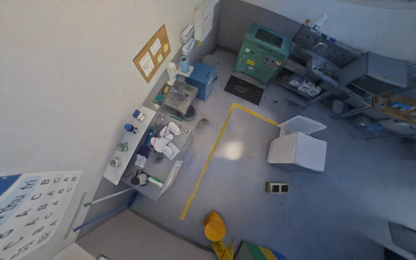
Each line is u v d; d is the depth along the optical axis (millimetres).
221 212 2325
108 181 1371
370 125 2418
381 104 1840
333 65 2034
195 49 2091
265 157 2567
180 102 2035
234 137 2657
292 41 2181
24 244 665
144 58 1094
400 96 1962
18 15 368
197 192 2408
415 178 2456
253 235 2220
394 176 2459
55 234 826
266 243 2177
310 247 2129
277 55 2071
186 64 1660
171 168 1640
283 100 2867
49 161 631
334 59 2021
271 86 2947
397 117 1858
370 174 2466
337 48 1833
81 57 595
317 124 1940
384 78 1506
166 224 2261
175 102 2034
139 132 1338
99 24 589
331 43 1706
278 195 2394
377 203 2316
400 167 2511
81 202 1006
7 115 419
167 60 1487
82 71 642
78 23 495
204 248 2111
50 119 566
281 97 2884
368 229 2195
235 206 2351
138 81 1191
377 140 2668
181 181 2452
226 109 2795
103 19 594
